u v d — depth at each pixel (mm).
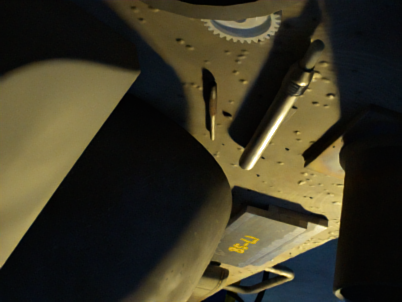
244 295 4778
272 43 276
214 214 357
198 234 345
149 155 322
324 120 329
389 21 246
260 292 1242
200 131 370
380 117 306
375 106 304
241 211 458
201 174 340
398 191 307
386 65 274
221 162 404
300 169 391
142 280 317
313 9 250
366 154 327
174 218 325
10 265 284
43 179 60
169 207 322
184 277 350
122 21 283
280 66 292
